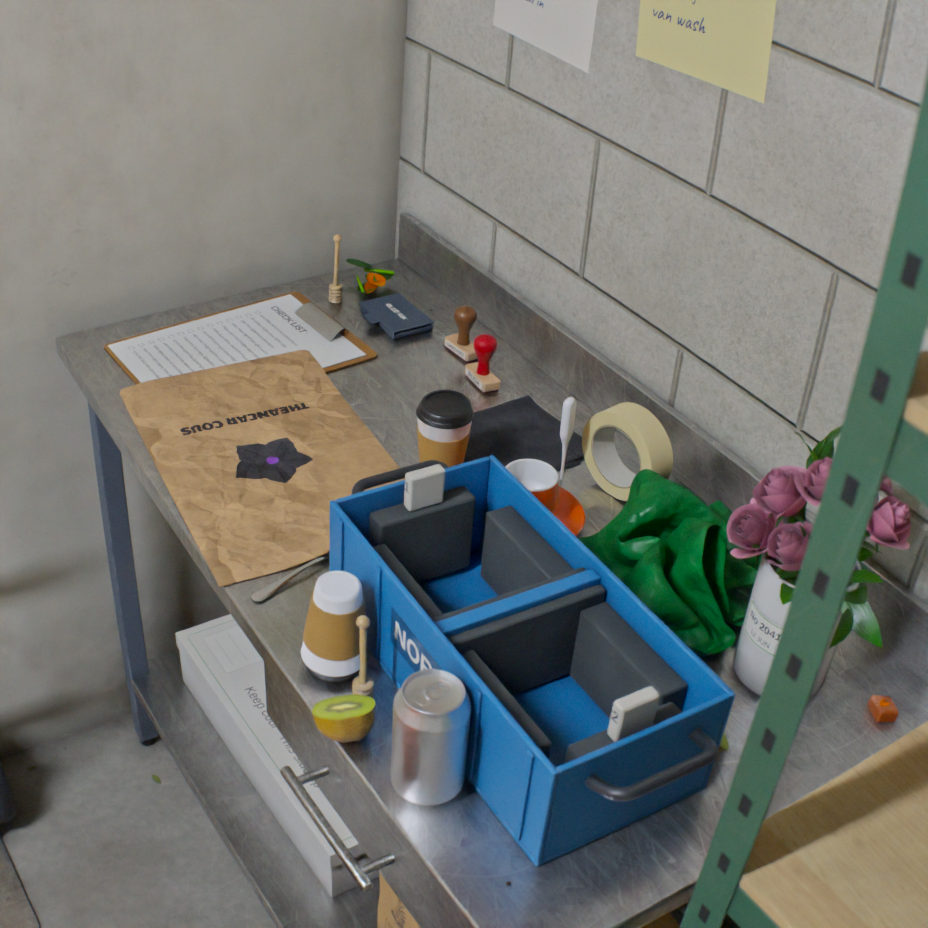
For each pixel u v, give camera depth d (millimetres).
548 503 1384
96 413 1604
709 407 1459
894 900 850
